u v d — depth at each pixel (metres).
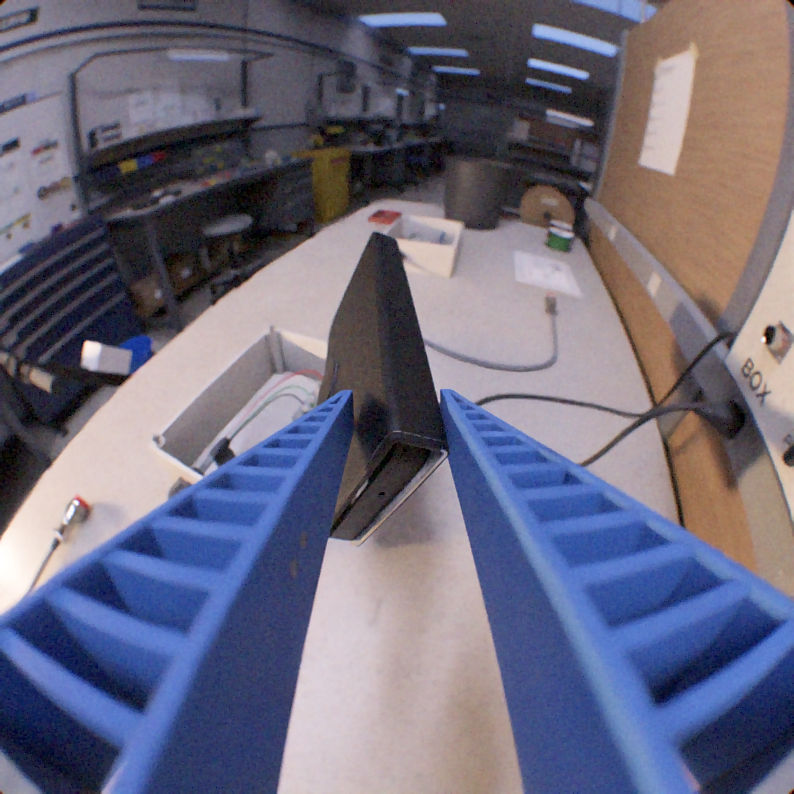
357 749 0.156
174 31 1.116
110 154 1.335
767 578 0.118
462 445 0.077
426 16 2.700
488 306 0.583
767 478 0.152
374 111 4.595
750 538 0.178
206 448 0.334
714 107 0.222
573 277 0.712
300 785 0.128
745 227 0.227
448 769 0.144
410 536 0.287
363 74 3.767
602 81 3.959
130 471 0.305
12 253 0.893
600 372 0.471
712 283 0.309
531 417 0.397
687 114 0.302
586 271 0.781
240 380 0.361
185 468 0.244
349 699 0.185
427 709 0.182
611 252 0.732
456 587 0.255
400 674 0.202
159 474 0.308
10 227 0.818
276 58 2.203
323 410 0.095
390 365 0.111
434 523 0.297
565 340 0.525
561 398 0.414
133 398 0.382
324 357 0.384
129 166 1.364
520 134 3.454
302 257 0.708
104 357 0.706
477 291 0.623
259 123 2.525
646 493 0.318
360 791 0.129
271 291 0.590
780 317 0.140
